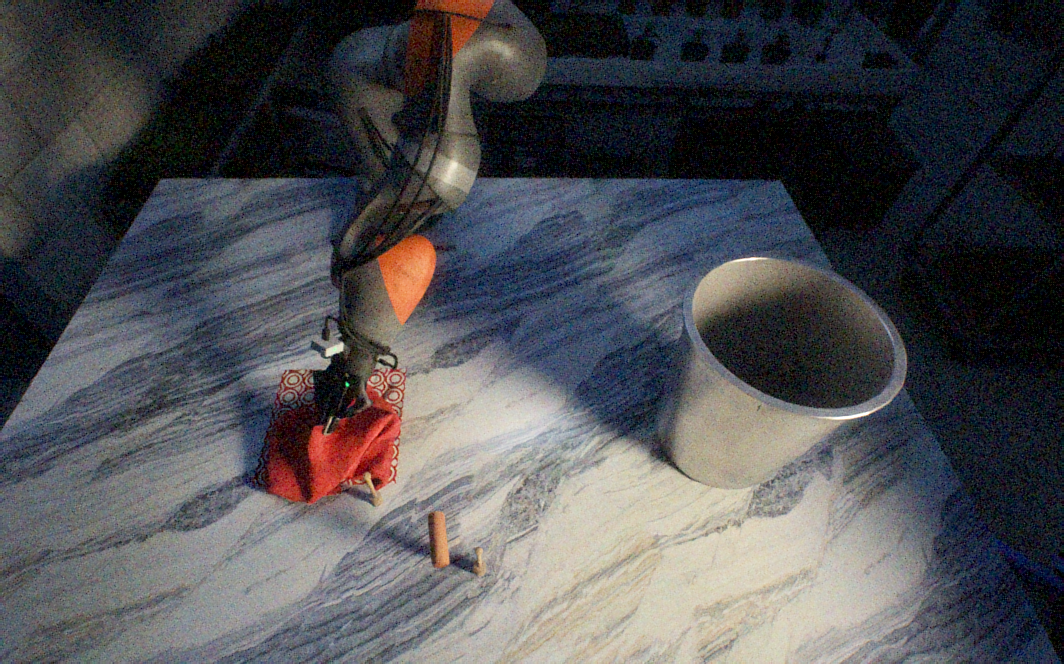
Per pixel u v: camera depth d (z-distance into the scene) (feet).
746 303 3.056
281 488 2.982
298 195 4.819
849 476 3.227
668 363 3.731
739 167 8.078
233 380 3.554
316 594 2.744
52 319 5.781
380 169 4.023
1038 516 5.914
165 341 3.745
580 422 3.419
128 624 2.637
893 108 7.073
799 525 3.030
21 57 5.097
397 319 2.866
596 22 7.269
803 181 8.261
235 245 4.384
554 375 3.643
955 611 2.763
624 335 3.880
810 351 3.009
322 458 3.064
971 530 3.035
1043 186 6.005
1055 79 12.982
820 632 2.688
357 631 2.643
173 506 3.012
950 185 9.911
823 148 8.294
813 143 8.378
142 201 6.119
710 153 8.111
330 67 3.515
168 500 3.033
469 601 2.742
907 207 9.444
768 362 3.276
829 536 2.994
